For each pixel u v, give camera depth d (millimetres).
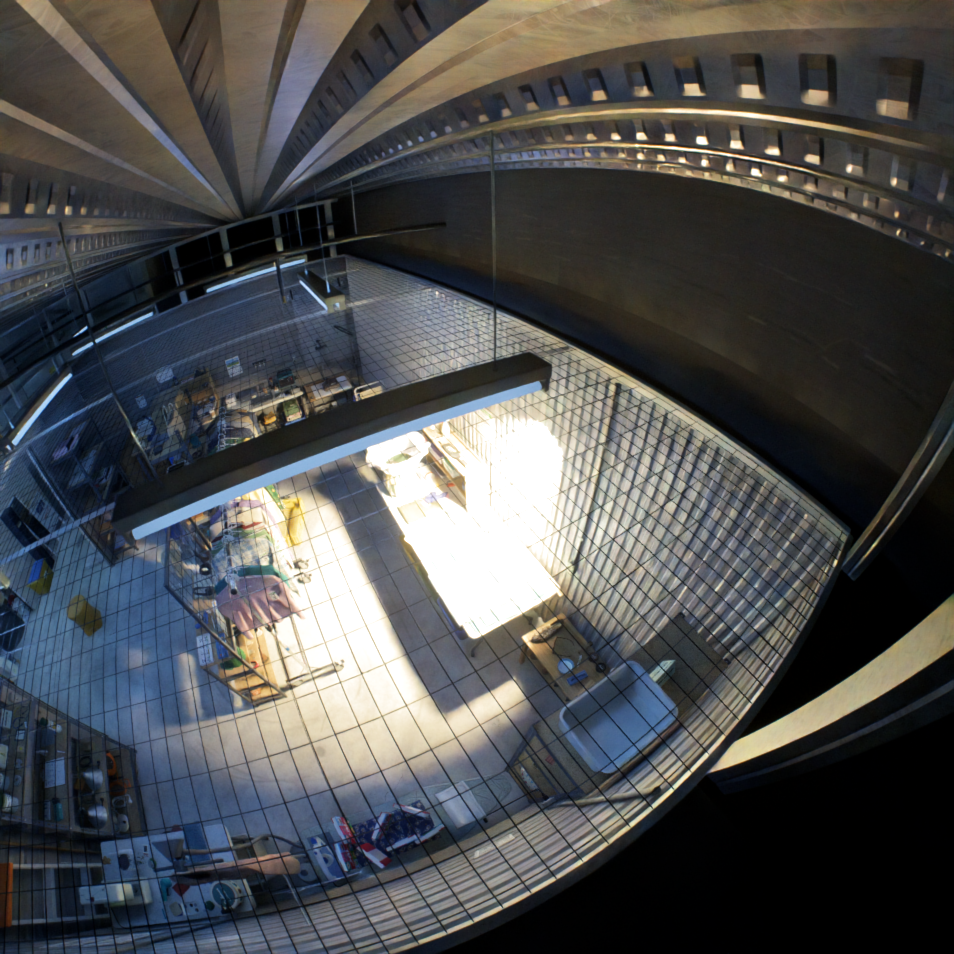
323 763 2281
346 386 5523
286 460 808
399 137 811
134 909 629
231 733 2358
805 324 847
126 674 2556
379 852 1242
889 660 200
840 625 926
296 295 4883
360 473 4945
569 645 2600
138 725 2176
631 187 1202
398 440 3520
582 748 981
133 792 1583
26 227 229
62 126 146
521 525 3029
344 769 2260
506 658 3034
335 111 398
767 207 773
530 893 336
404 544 3871
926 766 429
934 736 437
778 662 604
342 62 274
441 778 2240
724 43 155
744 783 359
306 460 856
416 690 2828
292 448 801
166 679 2630
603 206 1376
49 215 256
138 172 444
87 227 452
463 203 2254
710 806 1731
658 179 1077
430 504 3438
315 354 5548
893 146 117
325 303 1816
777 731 349
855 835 636
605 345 1753
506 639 3175
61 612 2919
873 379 679
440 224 2194
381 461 3440
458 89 483
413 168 1513
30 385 3768
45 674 2210
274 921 630
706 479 1372
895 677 169
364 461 5131
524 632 3218
